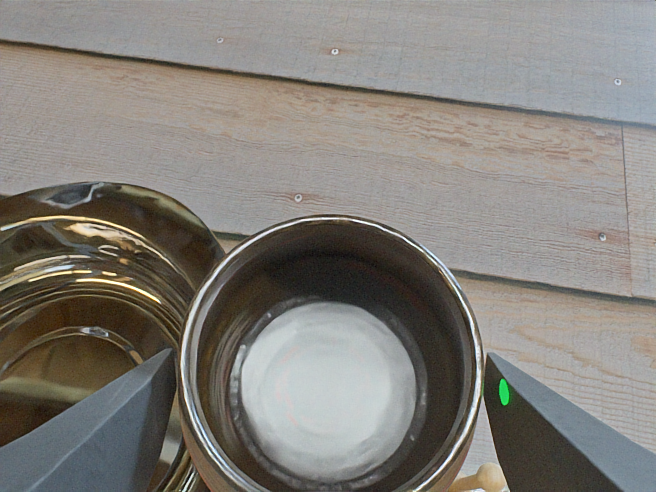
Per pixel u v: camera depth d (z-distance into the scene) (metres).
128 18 0.511
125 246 0.363
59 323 0.382
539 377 0.362
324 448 0.148
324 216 0.120
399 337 0.158
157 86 0.476
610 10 0.502
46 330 0.380
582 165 0.432
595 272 0.393
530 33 0.492
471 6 0.508
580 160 0.434
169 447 0.346
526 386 0.105
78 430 0.089
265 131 0.453
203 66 0.484
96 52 0.494
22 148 0.451
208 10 0.514
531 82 0.468
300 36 0.497
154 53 0.492
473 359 0.109
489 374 0.119
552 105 0.457
